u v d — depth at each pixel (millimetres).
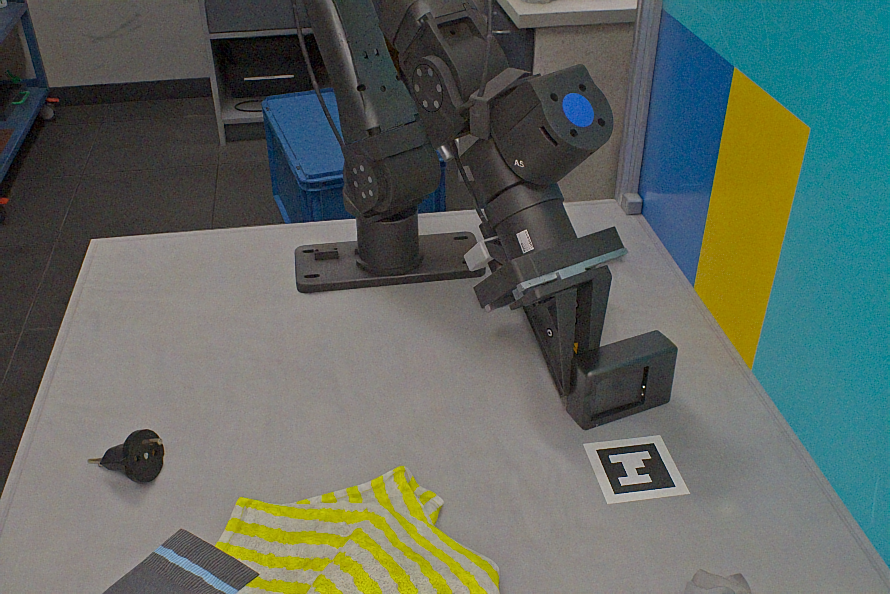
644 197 972
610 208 996
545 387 738
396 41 698
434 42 663
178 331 804
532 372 754
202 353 777
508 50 1965
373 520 568
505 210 666
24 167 3013
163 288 863
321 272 867
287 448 678
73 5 3271
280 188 2735
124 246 929
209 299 847
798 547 598
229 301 844
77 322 816
